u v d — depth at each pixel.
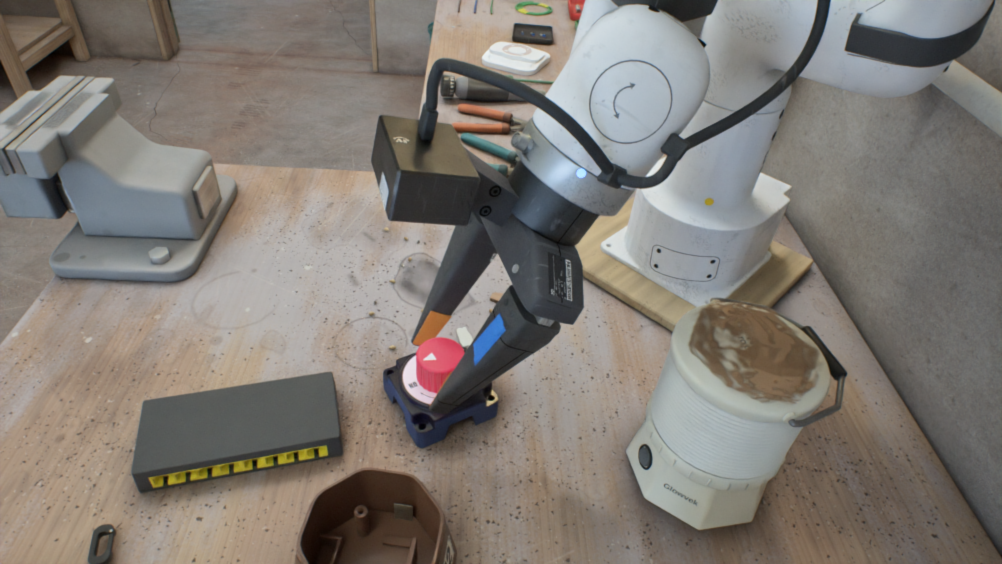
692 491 0.414
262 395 0.469
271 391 0.472
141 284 0.583
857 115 0.626
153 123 2.529
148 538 0.406
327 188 0.722
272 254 0.627
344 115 2.683
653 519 0.438
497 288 0.610
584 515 0.437
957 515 0.455
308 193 0.712
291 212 0.682
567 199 0.364
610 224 0.684
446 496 0.441
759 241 0.594
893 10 0.411
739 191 0.559
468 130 0.942
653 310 0.584
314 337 0.547
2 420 0.465
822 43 0.445
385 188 0.347
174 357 0.520
